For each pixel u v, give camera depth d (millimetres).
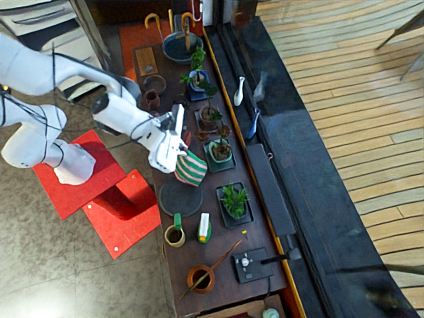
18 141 837
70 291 1716
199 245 1040
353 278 940
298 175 1112
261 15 2906
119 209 1651
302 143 1179
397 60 2605
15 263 1793
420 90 2441
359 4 2968
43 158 910
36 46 1842
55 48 1865
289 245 654
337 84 2479
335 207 1052
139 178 2048
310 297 904
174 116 693
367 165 2115
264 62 1390
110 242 1840
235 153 1218
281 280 987
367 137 2228
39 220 1916
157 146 774
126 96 751
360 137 2228
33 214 1935
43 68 630
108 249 1819
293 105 1269
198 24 1616
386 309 904
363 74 2540
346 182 2051
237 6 1438
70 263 1790
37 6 1636
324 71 2548
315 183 1096
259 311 1029
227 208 1069
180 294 966
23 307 1687
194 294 966
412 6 2905
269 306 1036
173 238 1044
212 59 1437
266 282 984
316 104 2376
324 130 2256
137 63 1459
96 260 1799
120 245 1831
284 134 1199
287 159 1144
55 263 1789
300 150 1163
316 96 2415
